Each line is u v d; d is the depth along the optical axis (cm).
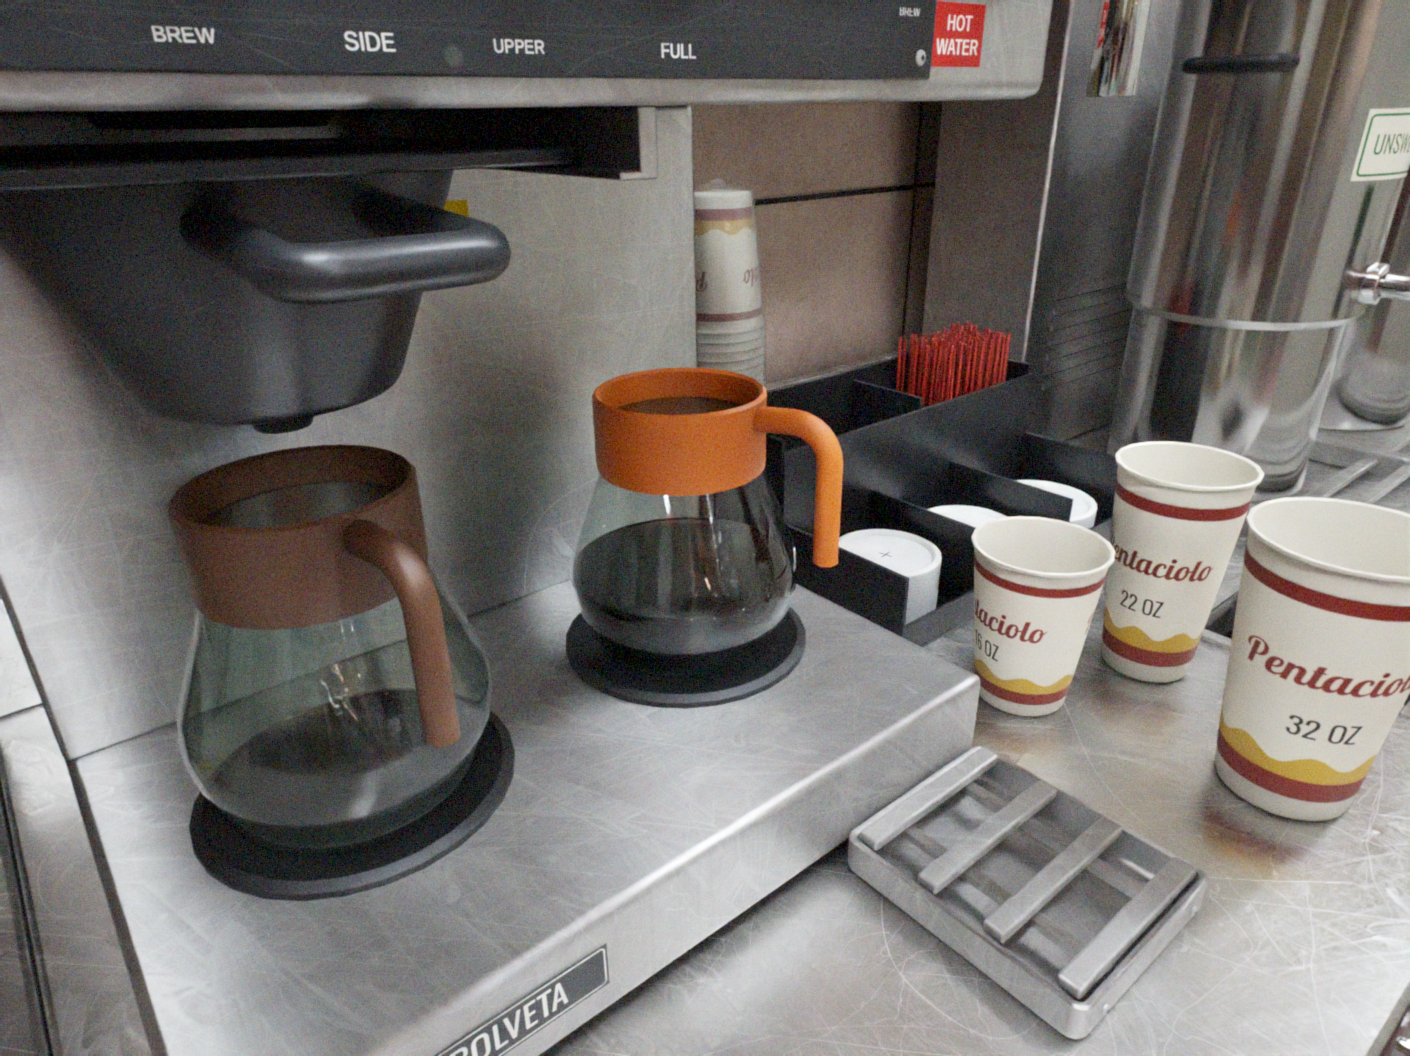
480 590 65.1
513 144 35.5
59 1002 46.2
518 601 67.3
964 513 89.0
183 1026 36.5
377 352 37.3
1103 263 111.2
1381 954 47.6
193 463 50.5
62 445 46.4
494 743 51.6
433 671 38.0
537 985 39.8
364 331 36.0
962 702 57.0
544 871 43.5
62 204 29.1
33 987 47.2
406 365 56.4
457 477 61.1
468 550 63.4
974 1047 43.2
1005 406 96.1
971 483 91.2
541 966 39.6
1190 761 61.5
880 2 35.6
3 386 44.1
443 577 62.8
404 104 26.3
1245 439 97.0
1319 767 54.0
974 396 91.8
